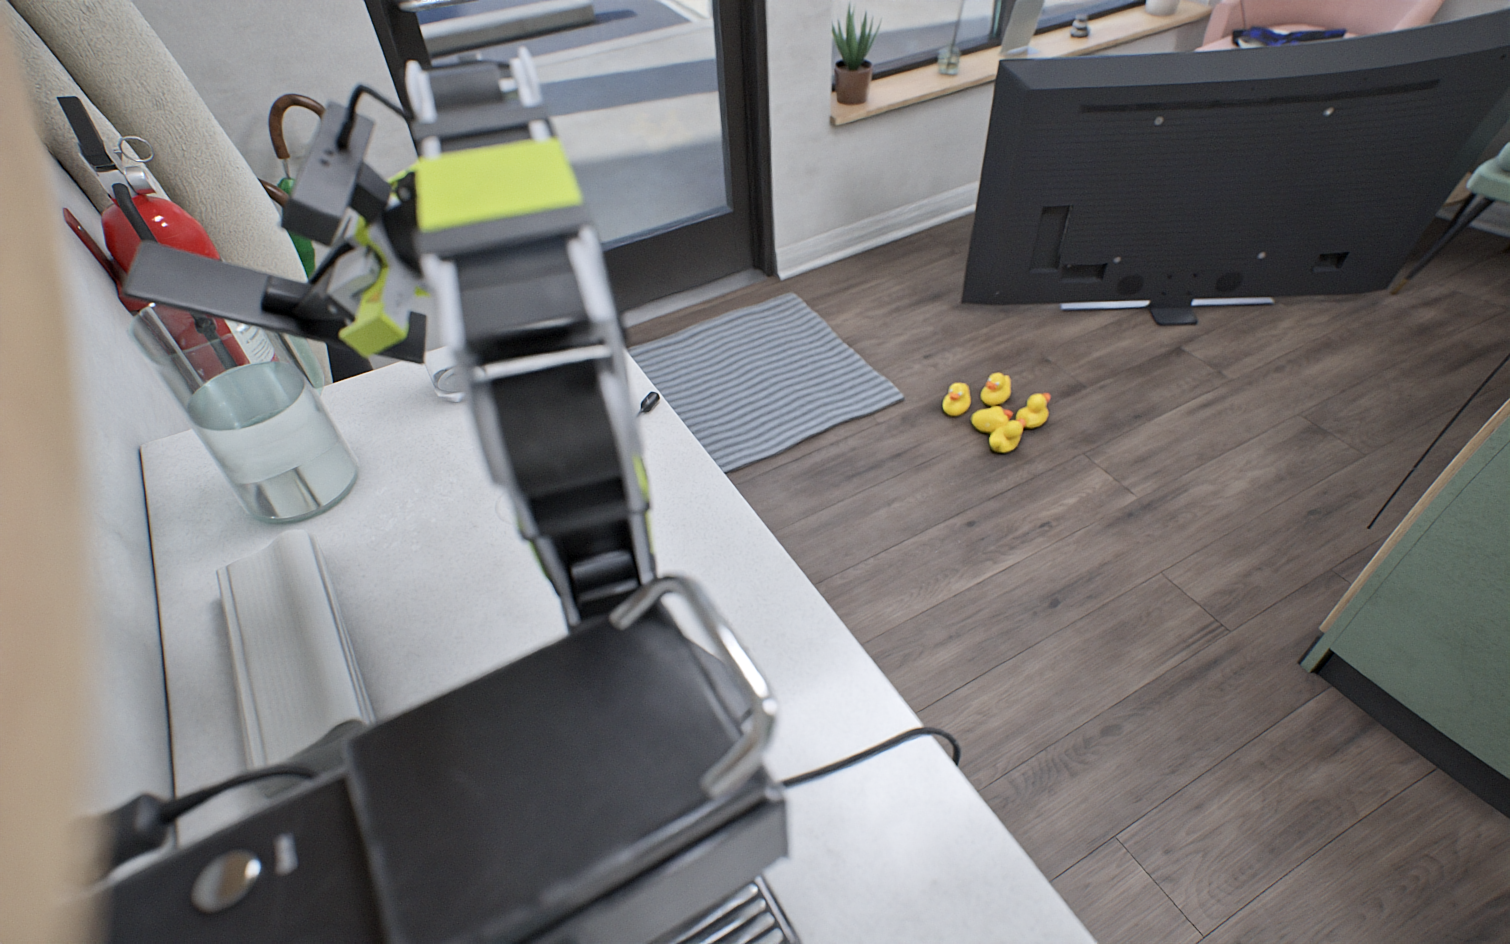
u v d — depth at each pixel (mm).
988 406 2315
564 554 574
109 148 1138
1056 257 2482
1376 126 2203
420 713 400
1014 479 2121
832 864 623
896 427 2267
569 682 409
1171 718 1664
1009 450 2170
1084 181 2293
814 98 2466
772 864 432
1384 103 2164
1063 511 2043
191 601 807
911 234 2949
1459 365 2373
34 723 125
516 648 759
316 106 1765
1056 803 1554
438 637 770
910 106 2658
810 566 1946
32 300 200
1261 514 2021
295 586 756
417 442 952
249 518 879
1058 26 2948
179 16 1674
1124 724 1658
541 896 343
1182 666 1743
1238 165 2264
